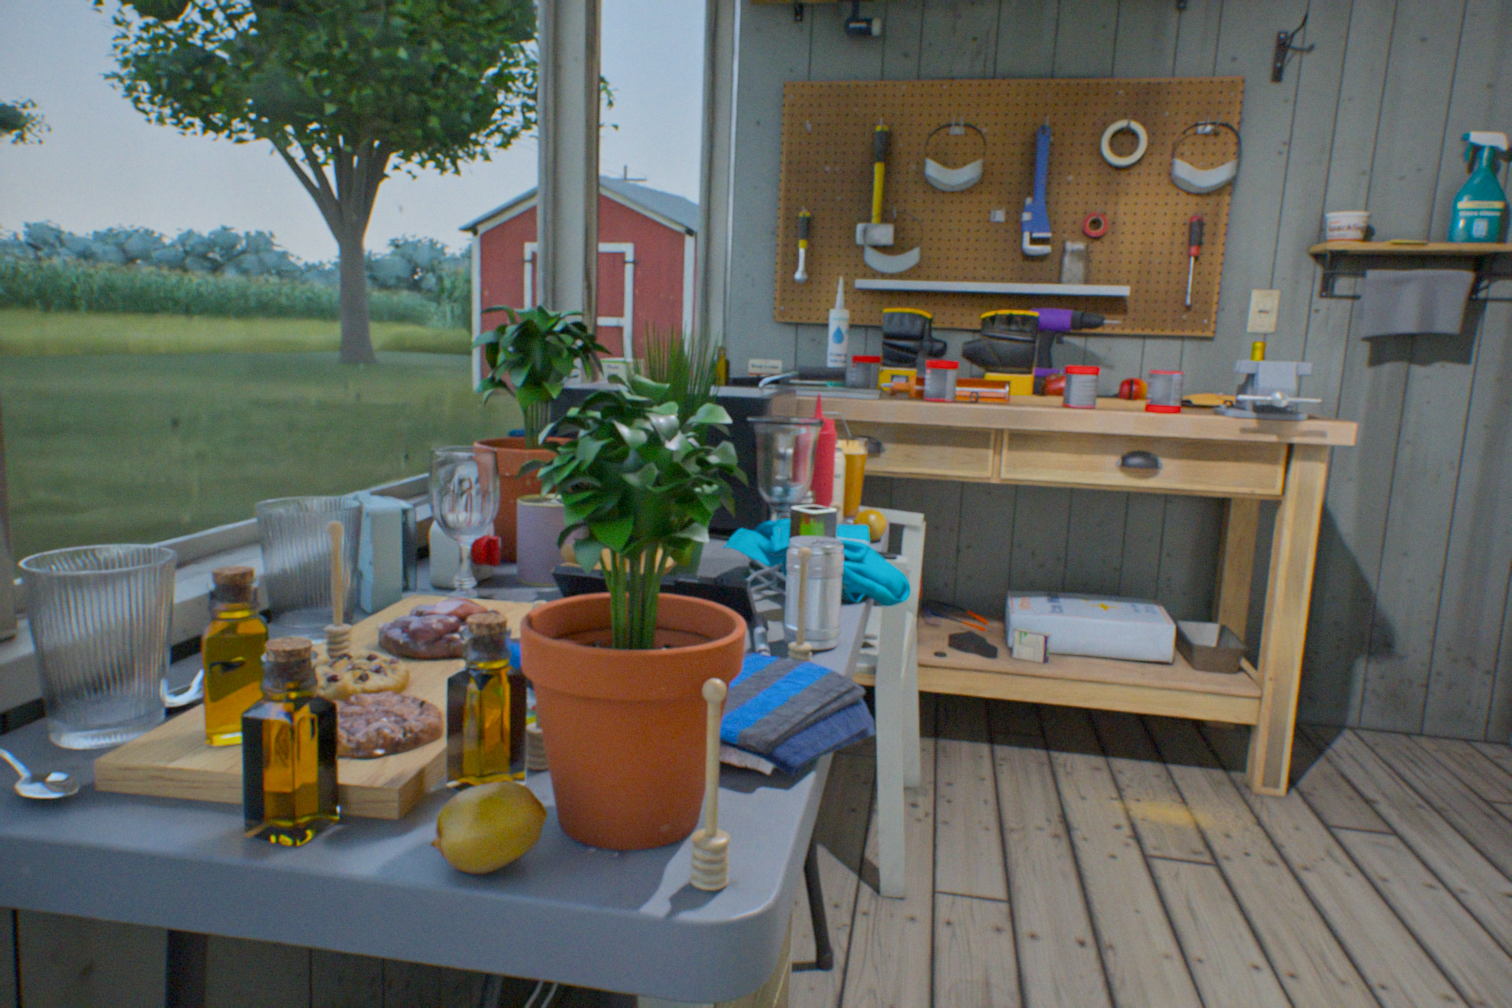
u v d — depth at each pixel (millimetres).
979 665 2639
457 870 572
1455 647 2943
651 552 624
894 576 1223
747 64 3056
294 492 1217
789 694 782
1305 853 2261
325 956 1200
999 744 2781
